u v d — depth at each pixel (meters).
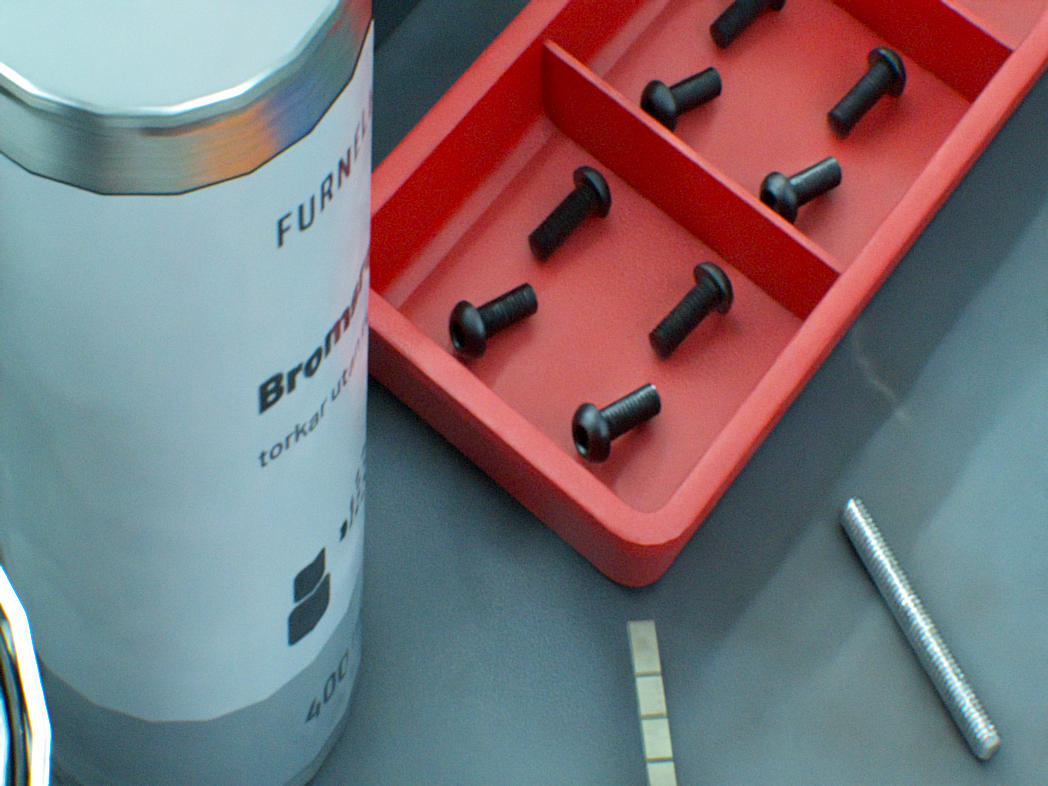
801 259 0.494
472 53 0.539
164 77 0.312
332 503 0.396
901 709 0.463
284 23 0.317
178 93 0.314
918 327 0.509
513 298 0.493
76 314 0.340
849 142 0.530
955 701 0.459
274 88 0.321
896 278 0.515
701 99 0.526
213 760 0.422
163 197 0.322
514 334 0.498
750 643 0.468
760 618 0.471
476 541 0.476
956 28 0.529
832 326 0.476
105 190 0.321
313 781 0.448
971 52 0.529
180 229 0.326
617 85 0.533
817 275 0.493
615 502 0.452
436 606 0.468
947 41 0.532
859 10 0.545
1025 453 0.495
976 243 0.522
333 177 0.342
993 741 0.455
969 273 0.517
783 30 0.545
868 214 0.520
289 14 0.317
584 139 0.521
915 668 0.468
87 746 0.425
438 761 0.451
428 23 0.543
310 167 0.333
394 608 0.467
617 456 0.484
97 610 0.392
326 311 0.360
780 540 0.481
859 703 0.463
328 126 0.333
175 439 0.358
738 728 0.459
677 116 0.525
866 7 0.543
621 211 0.516
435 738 0.454
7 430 0.373
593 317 0.501
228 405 0.356
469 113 0.499
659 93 0.518
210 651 0.398
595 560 0.469
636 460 0.484
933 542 0.483
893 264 0.489
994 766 0.459
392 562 0.472
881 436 0.495
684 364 0.497
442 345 0.495
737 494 0.485
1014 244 0.522
